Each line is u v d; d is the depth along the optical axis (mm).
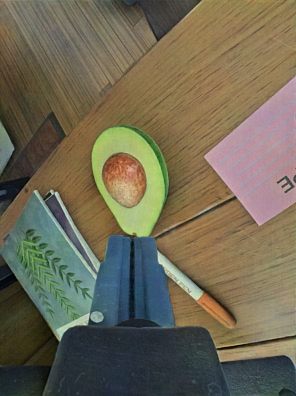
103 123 229
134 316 66
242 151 176
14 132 1452
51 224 282
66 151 261
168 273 222
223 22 160
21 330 1485
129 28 936
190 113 189
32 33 1189
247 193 182
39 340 1539
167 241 229
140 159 173
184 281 218
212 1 159
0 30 1302
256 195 179
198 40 171
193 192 205
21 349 1425
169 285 241
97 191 253
